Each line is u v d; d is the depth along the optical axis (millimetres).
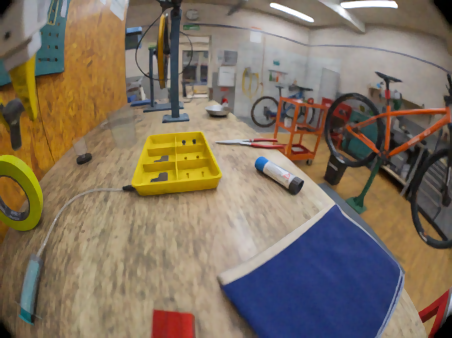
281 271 135
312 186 272
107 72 614
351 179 1942
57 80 262
